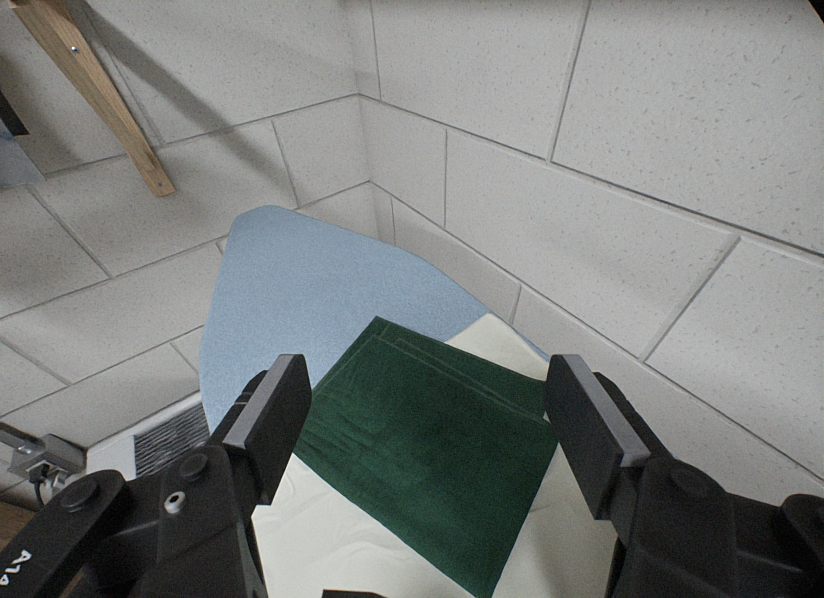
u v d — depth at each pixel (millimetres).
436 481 296
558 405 97
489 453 309
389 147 730
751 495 399
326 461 315
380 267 523
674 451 460
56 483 762
